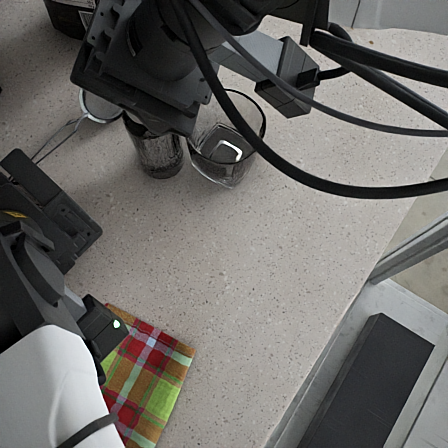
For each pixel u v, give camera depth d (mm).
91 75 358
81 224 439
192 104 387
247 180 595
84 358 256
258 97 623
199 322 553
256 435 523
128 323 551
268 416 527
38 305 237
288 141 607
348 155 602
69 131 613
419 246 948
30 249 268
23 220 385
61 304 284
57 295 262
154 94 374
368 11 228
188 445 521
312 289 561
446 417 499
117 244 576
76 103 623
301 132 610
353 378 1155
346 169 597
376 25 236
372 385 1151
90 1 566
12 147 609
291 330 550
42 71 635
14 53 642
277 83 246
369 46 640
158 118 392
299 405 1237
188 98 380
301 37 252
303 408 1235
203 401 532
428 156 601
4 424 217
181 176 597
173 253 573
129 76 359
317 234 577
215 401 532
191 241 577
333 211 584
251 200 588
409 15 226
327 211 584
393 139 607
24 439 214
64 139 579
